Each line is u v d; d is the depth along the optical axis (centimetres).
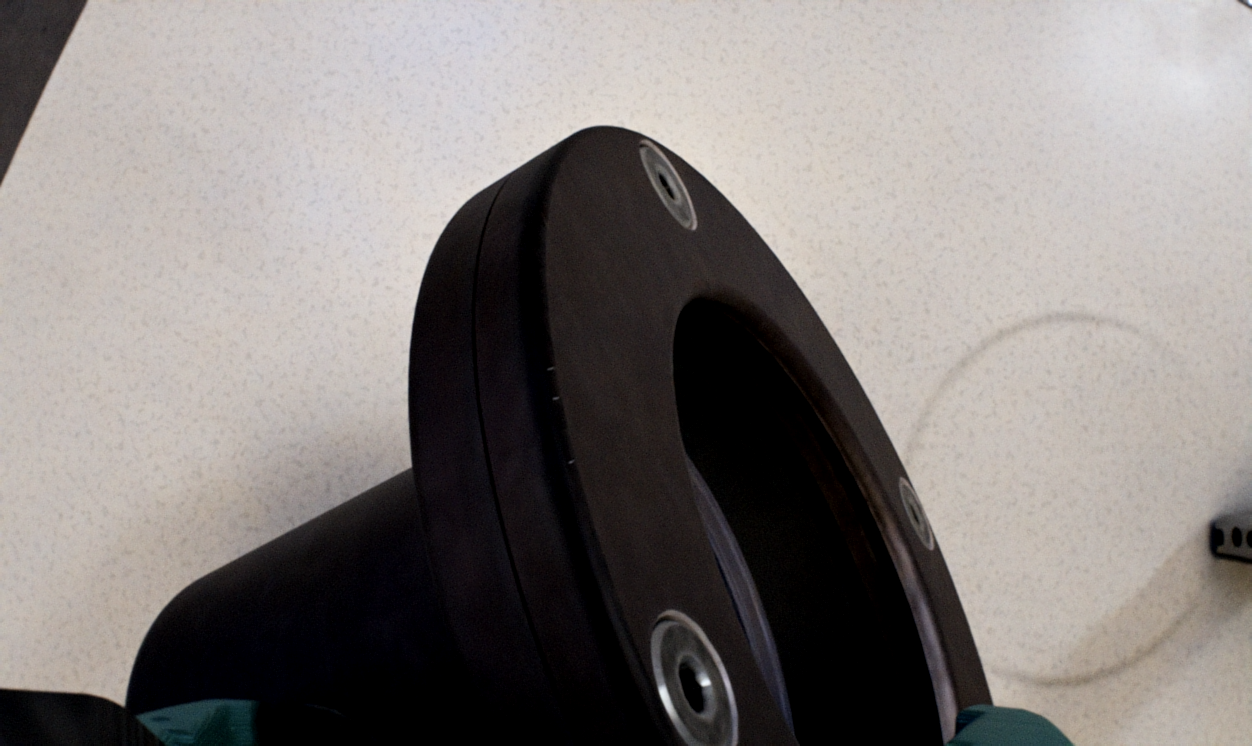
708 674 7.5
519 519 7.3
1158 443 19.5
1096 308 19.6
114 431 19.0
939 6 19.8
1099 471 19.4
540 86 19.5
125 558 18.9
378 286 19.3
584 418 7.6
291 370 19.1
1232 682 19.2
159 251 19.2
